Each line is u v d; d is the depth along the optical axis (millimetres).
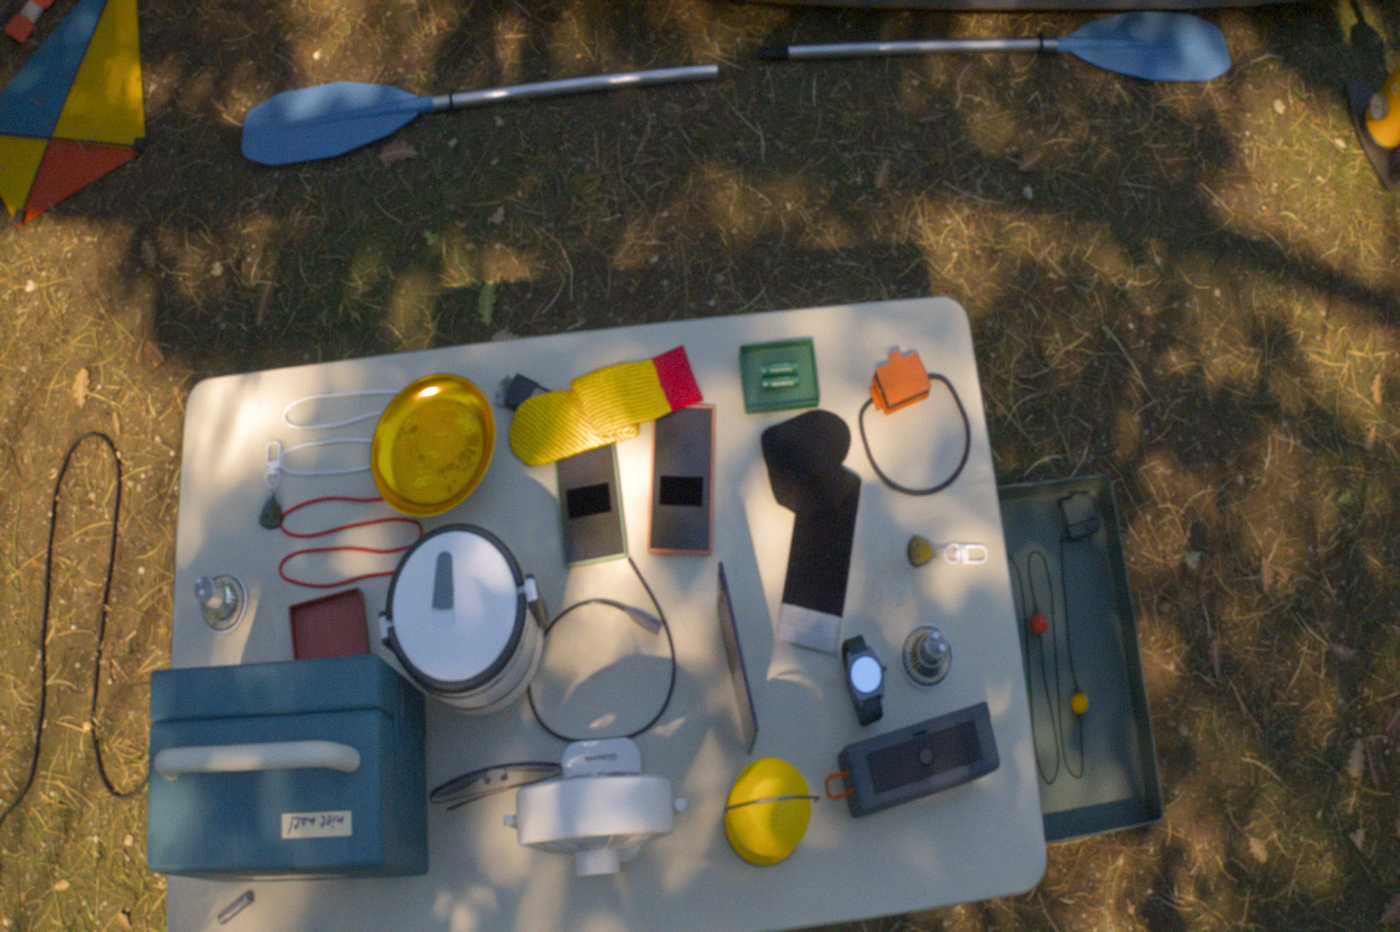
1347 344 2037
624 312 2073
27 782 1811
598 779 937
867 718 1097
